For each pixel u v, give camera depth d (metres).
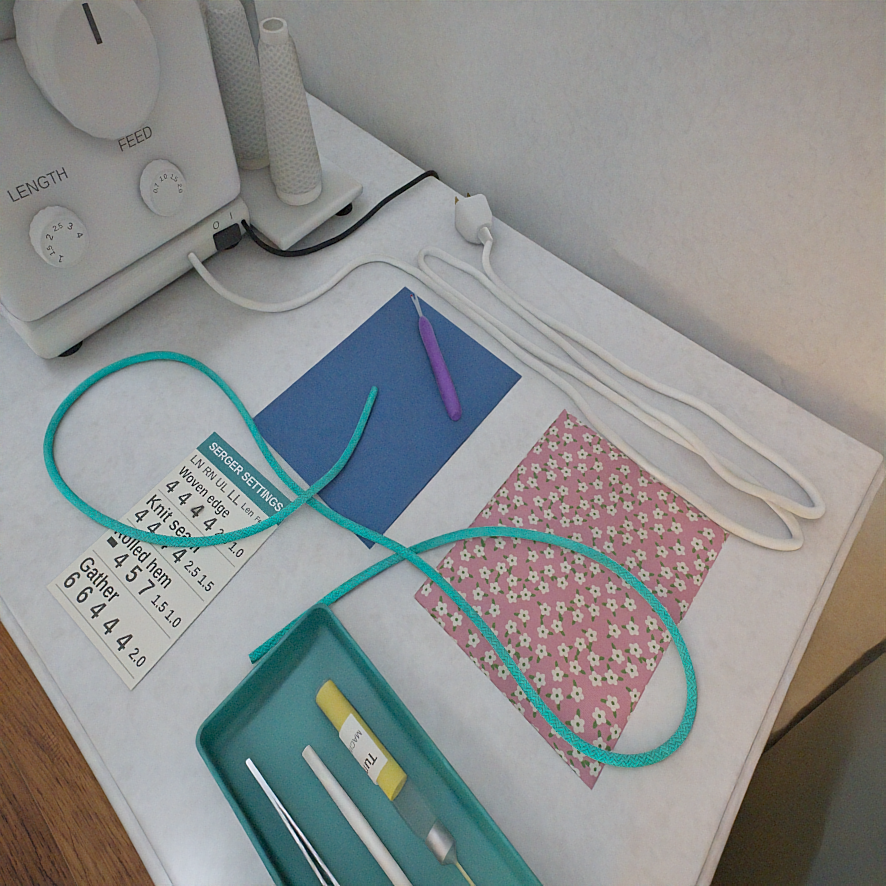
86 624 0.366
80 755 1.129
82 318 0.465
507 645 0.361
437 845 0.295
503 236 0.567
